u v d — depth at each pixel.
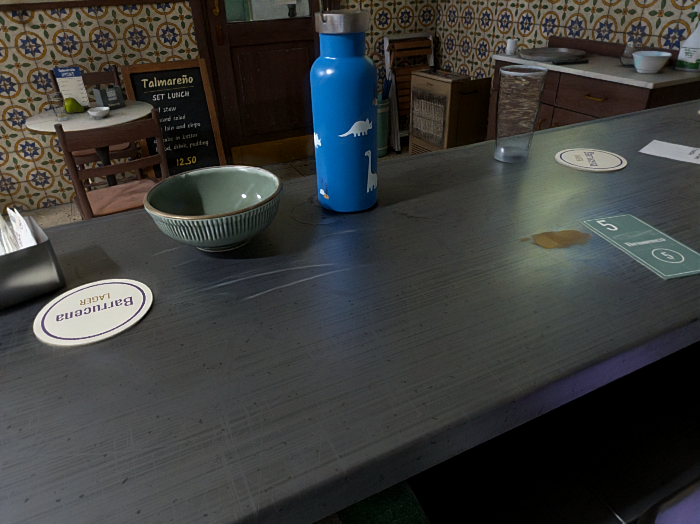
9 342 0.386
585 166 0.673
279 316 0.405
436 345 0.368
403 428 0.302
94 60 3.053
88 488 0.273
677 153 0.713
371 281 0.446
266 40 3.442
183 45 3.230
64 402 0.330
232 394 0.331
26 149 3.112
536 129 2.697
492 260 0.471
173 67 2.994
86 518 0.258
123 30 3.048
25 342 0.386
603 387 0.564
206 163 3.226
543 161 0.703
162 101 3.025
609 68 2.356
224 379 0.344
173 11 3.118
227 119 3.573
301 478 0.274
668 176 0.640
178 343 0.379
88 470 0.283
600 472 0.471
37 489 0.274
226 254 0.497
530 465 0.479
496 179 0.650
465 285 0.436
